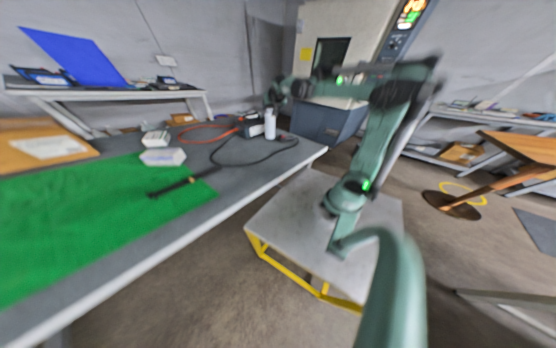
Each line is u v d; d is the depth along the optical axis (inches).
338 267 13.16
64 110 54.37
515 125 53.00
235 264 33.82
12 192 14.18
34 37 39.84
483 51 60.17
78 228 11.85
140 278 30.97
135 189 15.34
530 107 61.54
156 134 23.24
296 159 22.88
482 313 31.43
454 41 62.40
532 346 28.95
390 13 40.60
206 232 39.37
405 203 54.34
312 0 50.65
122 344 24.74
